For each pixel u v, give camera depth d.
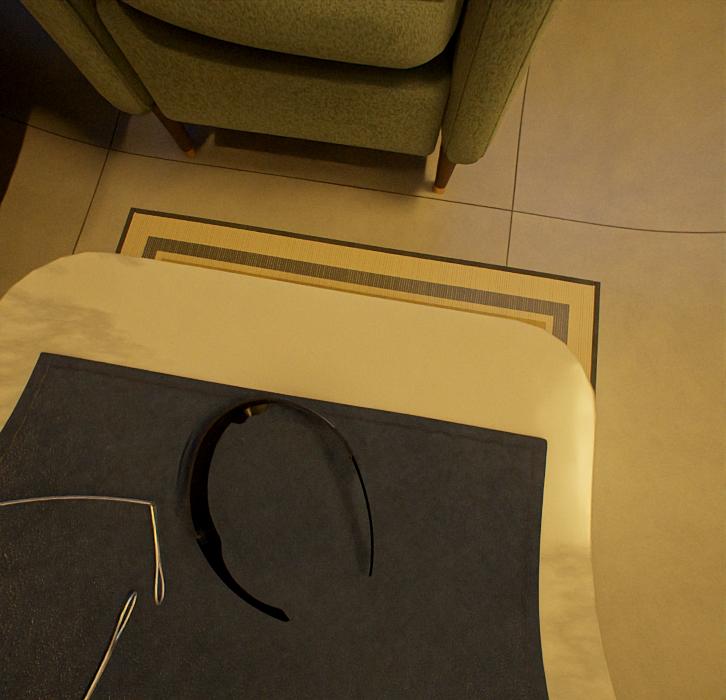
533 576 0.272
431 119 0.588
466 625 0.265
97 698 0.264
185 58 0.571
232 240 0.800
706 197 0.806
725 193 0.806
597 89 0.871
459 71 0.516
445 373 0.308
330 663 0.262
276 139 0.860
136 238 0.805
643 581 0.653
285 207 0.821
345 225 0.809
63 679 0.267
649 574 0.656
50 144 0.860
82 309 0.325
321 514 0.283
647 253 0.784
